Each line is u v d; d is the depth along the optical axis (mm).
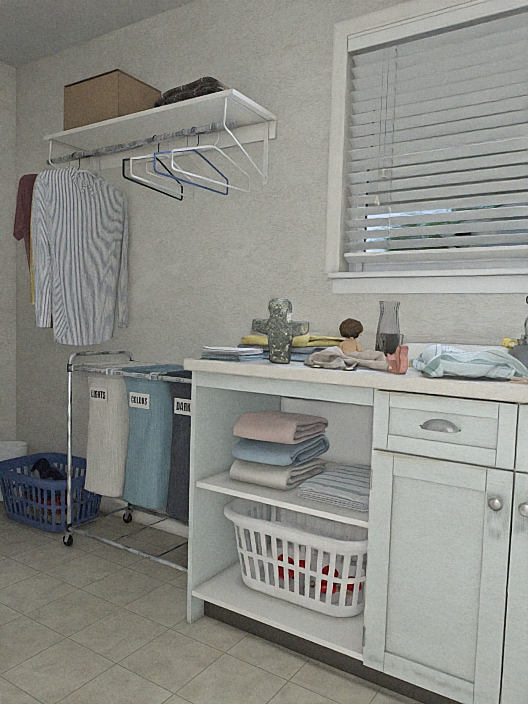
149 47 2600
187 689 1527
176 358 2589
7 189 3170
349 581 1661
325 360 1613
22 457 2914
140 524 2734
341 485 1681
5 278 3194
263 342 1851
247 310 2357
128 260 2735
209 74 2414
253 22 2280
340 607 1684
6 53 2993
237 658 1674
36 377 3182
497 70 1832
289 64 2196
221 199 2407
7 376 3243
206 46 2417
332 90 2085
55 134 2520
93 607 1942
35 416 3203
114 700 1475
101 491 2359
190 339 2537
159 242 2617
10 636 1752
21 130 3162
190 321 2532
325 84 2115
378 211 2071
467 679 1352
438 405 1354
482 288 1823
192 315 2524
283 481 1744
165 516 2606
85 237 2470
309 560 1704
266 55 2253
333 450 2142
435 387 1336
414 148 1991
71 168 2387
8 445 3183
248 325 2357
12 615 1875
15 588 2059
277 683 1564
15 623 1827
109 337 2606
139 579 2160
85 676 1569
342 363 1537
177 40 2505
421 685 1407
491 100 1852
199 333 2506
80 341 2497
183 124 2306
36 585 2087
